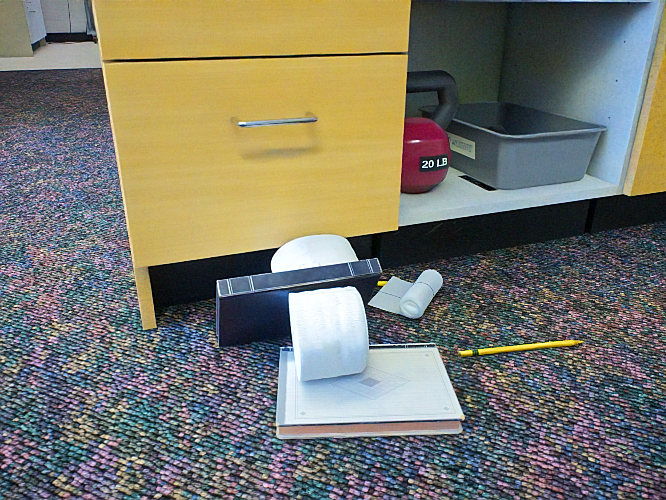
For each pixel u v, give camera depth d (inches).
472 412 24.13
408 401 23.56
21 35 175.61
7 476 20.75
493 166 37.64
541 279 35.83
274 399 24.85
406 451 22.01
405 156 35.17
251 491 20.17
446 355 28.03
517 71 47.08
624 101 37.61
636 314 31.84
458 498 19.93
